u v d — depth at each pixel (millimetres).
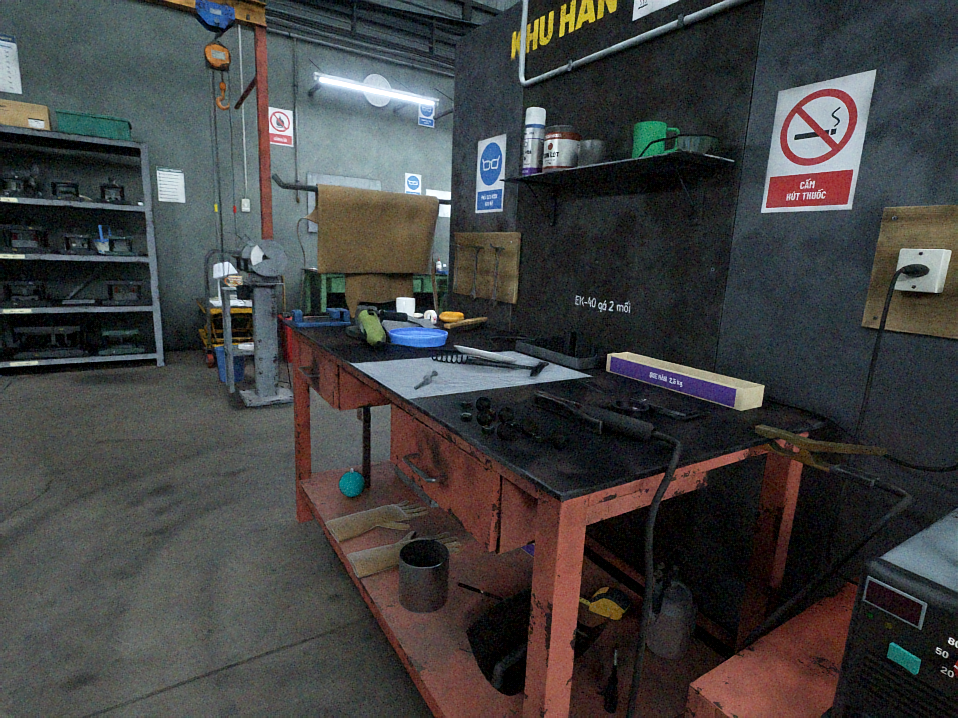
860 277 1001
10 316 4344
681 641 1191
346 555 1548
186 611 1540
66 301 4294
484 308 2141
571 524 700
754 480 1209
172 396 3602
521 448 781
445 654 1188
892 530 985
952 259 871
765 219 1147
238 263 3541
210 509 2126
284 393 3692
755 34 1138
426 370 1247
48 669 1314
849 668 623
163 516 2056
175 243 4872
